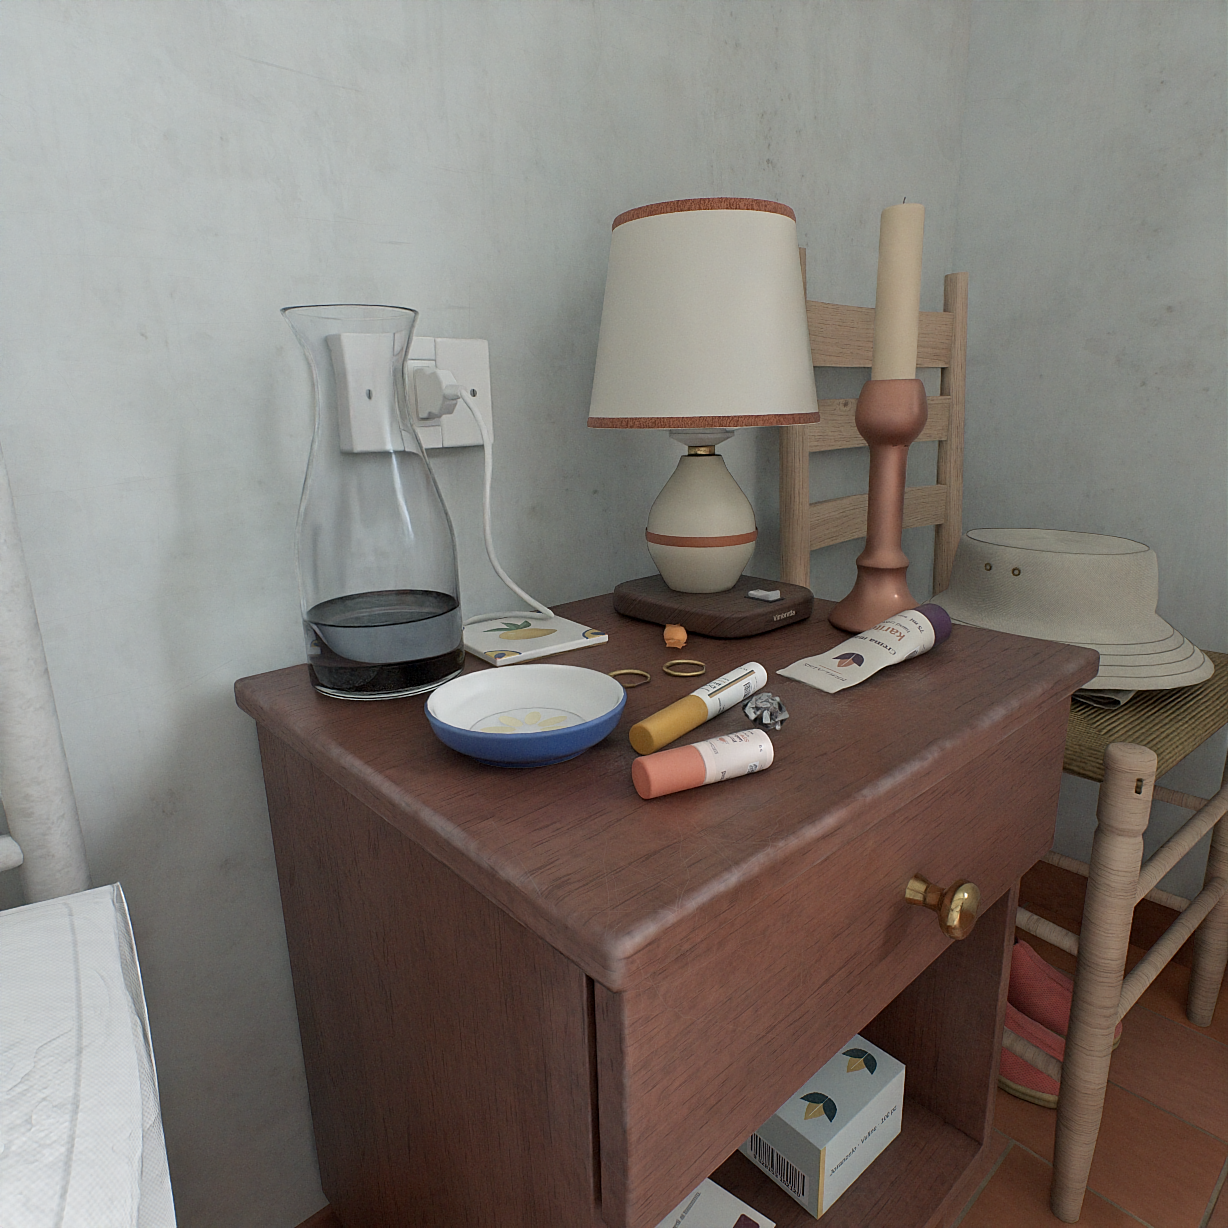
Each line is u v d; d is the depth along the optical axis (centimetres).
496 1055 36.6
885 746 40.3
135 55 46.2
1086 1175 71.5
